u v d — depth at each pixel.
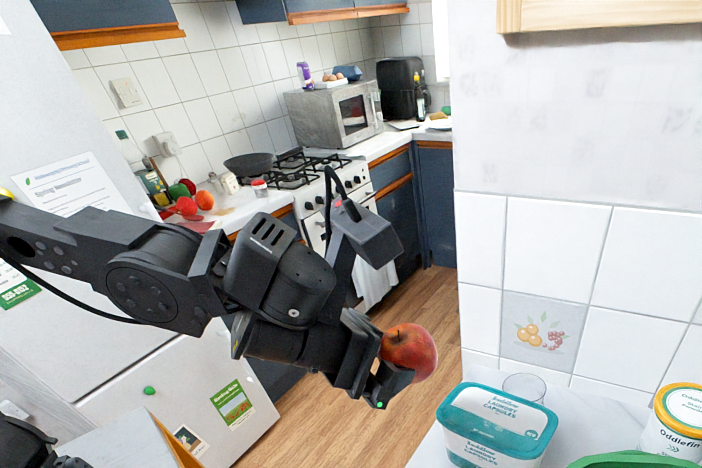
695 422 0.536
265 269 0.282
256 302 0.302
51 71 0.936
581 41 0.423
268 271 0.283
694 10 0.364
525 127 0.502
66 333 1.107
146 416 0.749
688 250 0.515
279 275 0.287
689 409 0.552
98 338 1.179
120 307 0.300
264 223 0.290
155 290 0.288
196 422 1.559
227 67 1.869
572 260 0.591
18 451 0.501
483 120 0.517
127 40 1.287
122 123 1.579
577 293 0.626
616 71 0.428
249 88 1.990
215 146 1.924
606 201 0.521
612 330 0.646
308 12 1.839
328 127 2.111
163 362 1.374
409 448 1.842
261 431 1.889
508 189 0.565
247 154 1.976
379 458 1.813
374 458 1.815
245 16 1.844
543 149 0.510
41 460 0.556
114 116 1.550
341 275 0.345
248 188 1.804
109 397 1.253
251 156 1.983
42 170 0.969
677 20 0.373
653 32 0.396
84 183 1.047
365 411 2.030
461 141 0.547
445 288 2.851
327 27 2.291
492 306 0.717
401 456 1.813
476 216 0.608
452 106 0.521
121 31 1.284
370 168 2.180
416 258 3.218
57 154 0.986
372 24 2.564
